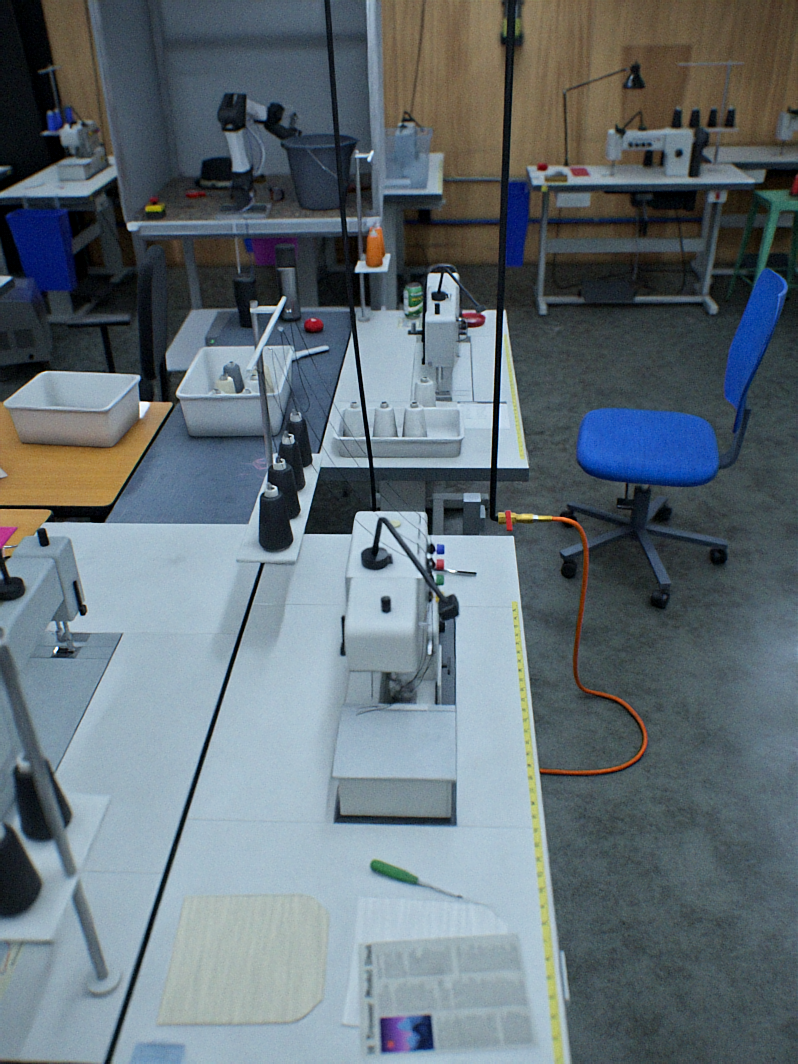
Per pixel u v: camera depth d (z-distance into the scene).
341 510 3.646
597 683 2.752
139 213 4.068
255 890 1.274
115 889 1.281
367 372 2.856
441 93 5.933
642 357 4.948
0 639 0.874
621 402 4.461
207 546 2.026
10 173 5.897
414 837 1.345
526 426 4.257
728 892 2.133
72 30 5.852
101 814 1.128
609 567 3.269
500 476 2.321
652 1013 1.894
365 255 3.216
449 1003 1.128
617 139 5.142
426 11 5.698
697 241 5.588
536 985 1.148
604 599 3.108
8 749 1.398
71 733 1.542
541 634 2.956
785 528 3.463
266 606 1.834
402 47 5.807
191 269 4.955
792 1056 1.815
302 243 5.316
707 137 5.115
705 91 5.850
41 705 1.602
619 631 2.960
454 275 2.901
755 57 5.738
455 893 1.258
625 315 5.524
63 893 1.033
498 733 1.521
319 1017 1.120
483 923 1.221
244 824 1.372
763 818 2.312
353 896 1.263
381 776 1.320
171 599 1.861
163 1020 1.118
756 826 2.292
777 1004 1.905
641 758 2.493
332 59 1.737
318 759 1.480
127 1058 1.083
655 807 2.349
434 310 2.580
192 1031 1.108
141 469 2.384
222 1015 1.122
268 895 1.264
